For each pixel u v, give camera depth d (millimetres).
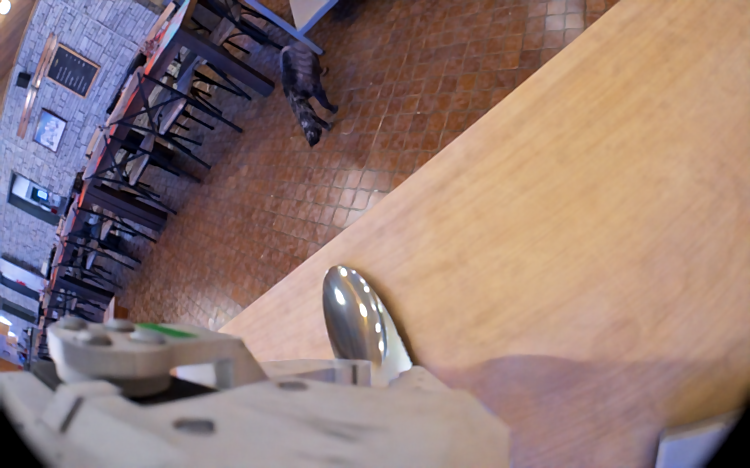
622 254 96
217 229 2282
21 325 6966
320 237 1619
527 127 134
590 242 104
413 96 1584
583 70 126
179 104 2346
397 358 128
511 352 107
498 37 1398
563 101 128
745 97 77
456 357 118
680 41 100
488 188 136
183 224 2716
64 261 3018
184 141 3493
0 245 5026
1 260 5043
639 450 67
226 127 2825
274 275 1728
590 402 84
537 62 1236
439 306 131
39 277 5704
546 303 107
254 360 68
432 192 152
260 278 1791
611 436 75
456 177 147
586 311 97
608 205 104
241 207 2171
